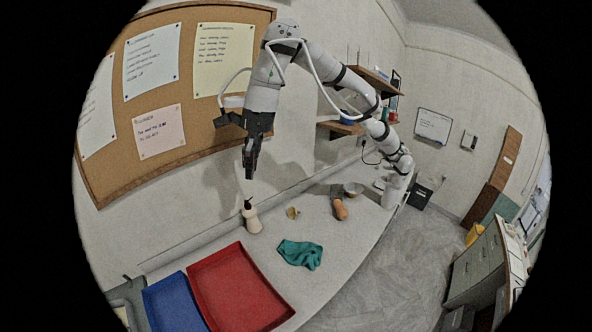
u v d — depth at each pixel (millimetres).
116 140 128
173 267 347
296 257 516
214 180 468
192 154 357
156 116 222
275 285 409
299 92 584
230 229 584
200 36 195
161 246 331
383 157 1417
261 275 430
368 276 1167
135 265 206
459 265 826
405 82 1657
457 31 528
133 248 212
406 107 1833
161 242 331
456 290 603
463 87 1000
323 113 754
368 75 554
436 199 1921
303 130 704
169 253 354
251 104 244
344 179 1019
